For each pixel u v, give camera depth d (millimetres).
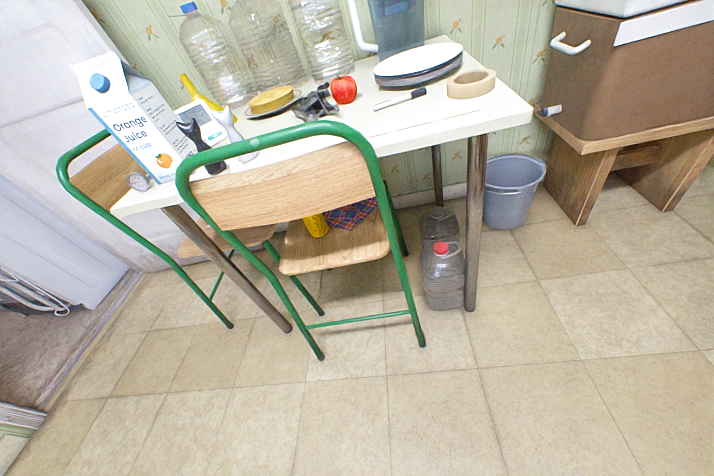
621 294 927
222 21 959
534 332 913
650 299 894
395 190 1468
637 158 1093
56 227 1488
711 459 629
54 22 840
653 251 1003
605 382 774
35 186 1249
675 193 1038
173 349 1249
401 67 725
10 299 1553
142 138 564
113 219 801
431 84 650
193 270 1628
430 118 518
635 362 789
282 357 1083
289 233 877
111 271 1716
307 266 750
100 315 1554
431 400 851
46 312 1682
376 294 1179
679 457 643
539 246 1141
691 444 652
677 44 682
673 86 752
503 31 974
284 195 500
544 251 1118
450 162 1346
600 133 851
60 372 1326
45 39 870
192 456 913
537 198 1333
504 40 993
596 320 891
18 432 1094
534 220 1243
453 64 635
